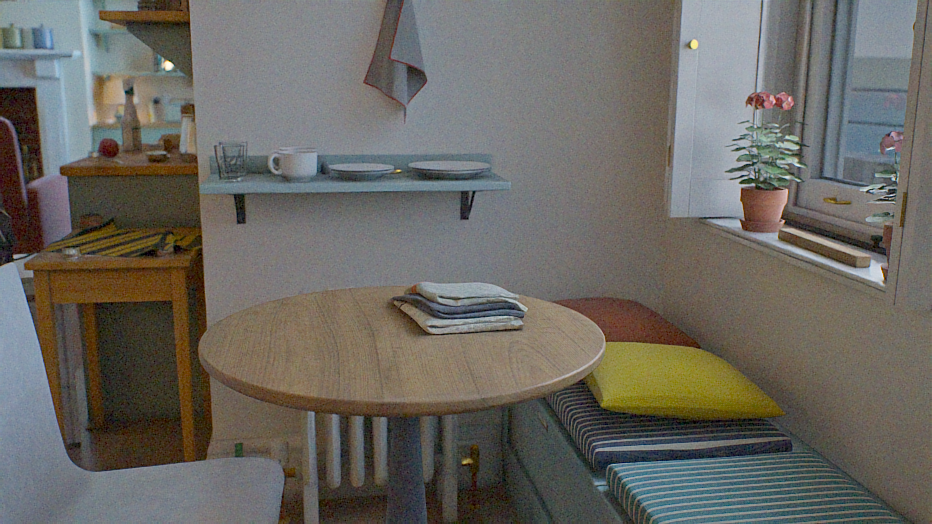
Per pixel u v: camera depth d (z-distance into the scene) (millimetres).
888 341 1511
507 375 1252
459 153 2324
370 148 2282
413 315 1511
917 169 1237
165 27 2308
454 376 1246
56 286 2351
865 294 1572
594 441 1637
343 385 1206
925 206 1246
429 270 2377
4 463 1341
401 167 2293
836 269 1598
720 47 2051
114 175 2797
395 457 1494
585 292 2467
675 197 2105
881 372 1533
